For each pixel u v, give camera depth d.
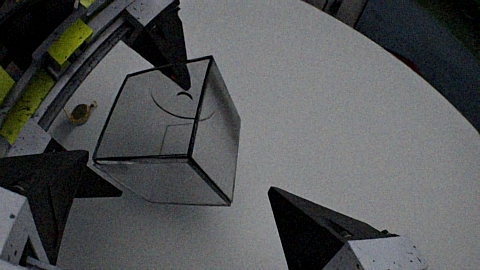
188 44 0.389
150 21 0.150
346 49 0.463
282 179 0.298
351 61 0.445
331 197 0.296
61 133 0.272
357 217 0.288
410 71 0.487
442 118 0.431
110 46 0.144
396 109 0.404
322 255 0.087
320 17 0.513
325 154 0.326
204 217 0.260
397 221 0.293
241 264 0.241
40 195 0.052
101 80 0.325
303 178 0.303
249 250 0.250
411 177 0.334
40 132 0.103
